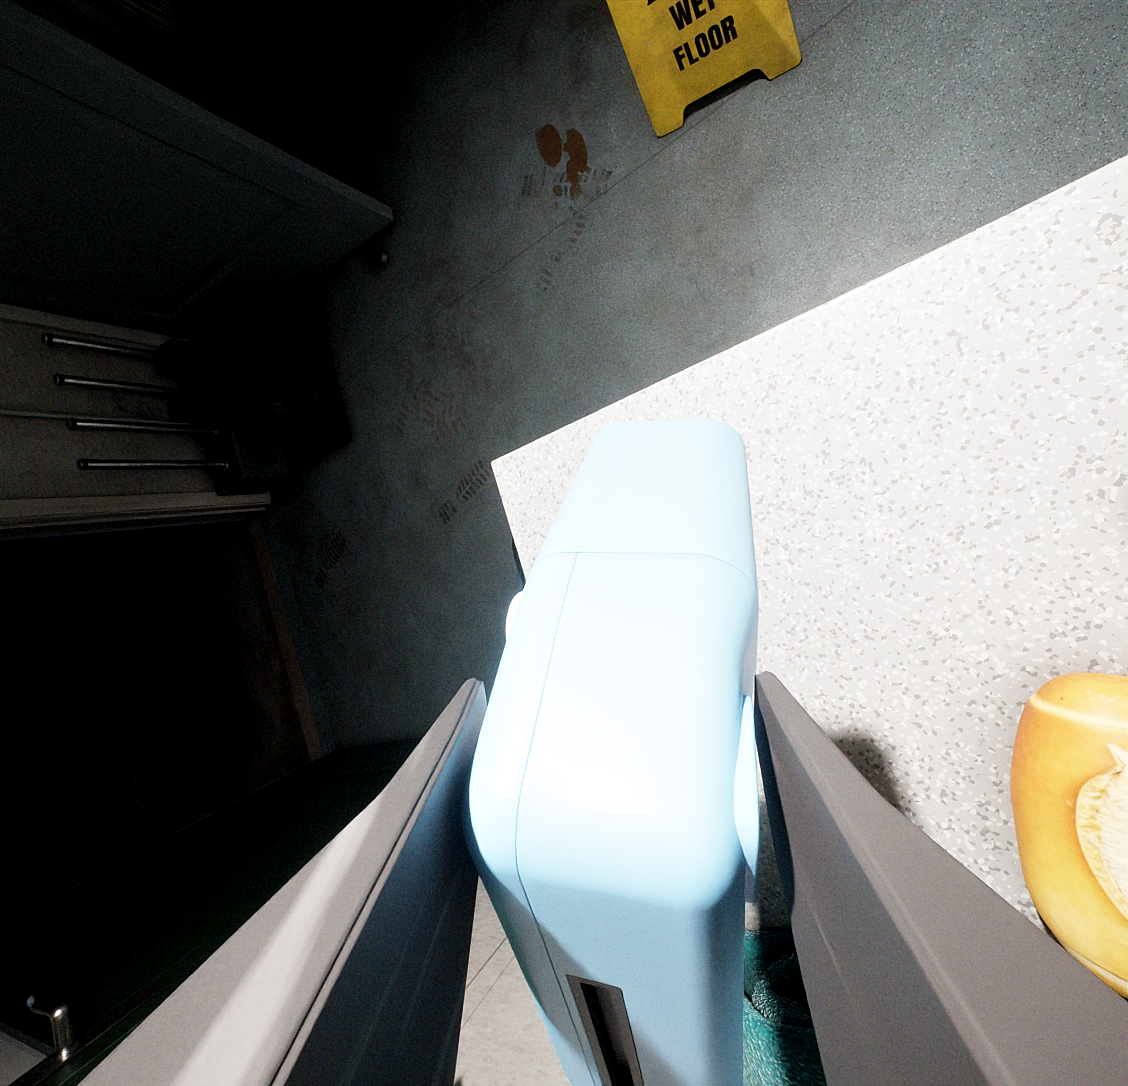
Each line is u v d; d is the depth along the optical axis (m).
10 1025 0.858
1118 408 0.239
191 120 1.201
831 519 0.301
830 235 1.061
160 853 1.527
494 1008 0.764
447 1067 0.074
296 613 2.162
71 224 1.440
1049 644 0.259
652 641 0.086
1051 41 0.888
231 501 2.045
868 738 0.303
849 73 1.023
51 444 1.679
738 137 1.131
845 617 0.303
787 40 1.020
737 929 0.075
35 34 0.998
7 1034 0.864
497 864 0.074
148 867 1.447
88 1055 0.707
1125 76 0.852
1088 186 0.238
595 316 1.344
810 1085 0.272
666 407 0.345
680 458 0.132
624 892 0.069
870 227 1.026
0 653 2.981
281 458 2.035
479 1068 0.682
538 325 1.434
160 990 0.787
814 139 1.061
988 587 0.268
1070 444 0.248
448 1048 0.074
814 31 1.046
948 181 0.963
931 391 0.272
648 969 0.080
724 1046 0.092
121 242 1.534
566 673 0.085
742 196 1.138
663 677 0.081
